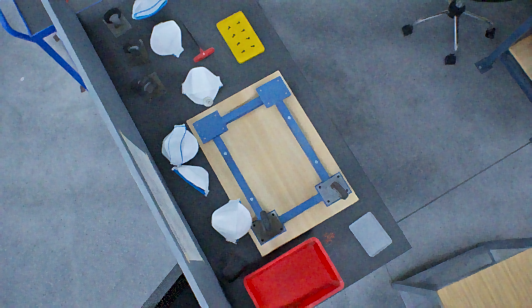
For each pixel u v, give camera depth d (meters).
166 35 1.891
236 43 1.944
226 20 1.963
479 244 2.568
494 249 2.424
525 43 2.599
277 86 1.846
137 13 1.899
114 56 1.941
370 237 1.771
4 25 1.970
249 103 1.841
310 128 1.848
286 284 1.738
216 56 1.936
